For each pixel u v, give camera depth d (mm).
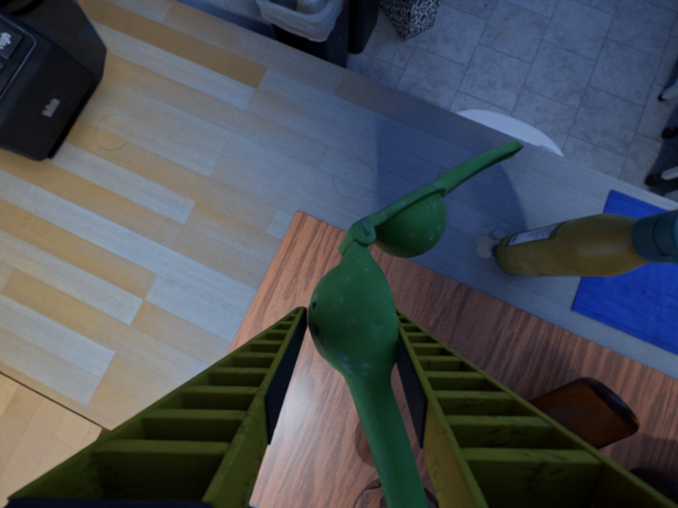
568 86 1361
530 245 277
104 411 332
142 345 341
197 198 364
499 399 63
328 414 326
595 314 335
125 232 360
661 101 1342
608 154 1315
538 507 50
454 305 339
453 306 339
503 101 1357
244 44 391
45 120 345
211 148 372
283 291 345
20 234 362
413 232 131
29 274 355
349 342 95
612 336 333
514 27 1407
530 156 363
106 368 339
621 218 204
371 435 99
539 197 356
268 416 65
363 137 370
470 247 349
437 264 347
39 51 317
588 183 357
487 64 1384
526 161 362
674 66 1365
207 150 372
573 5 1417
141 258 355
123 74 388
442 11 1425
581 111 1344
